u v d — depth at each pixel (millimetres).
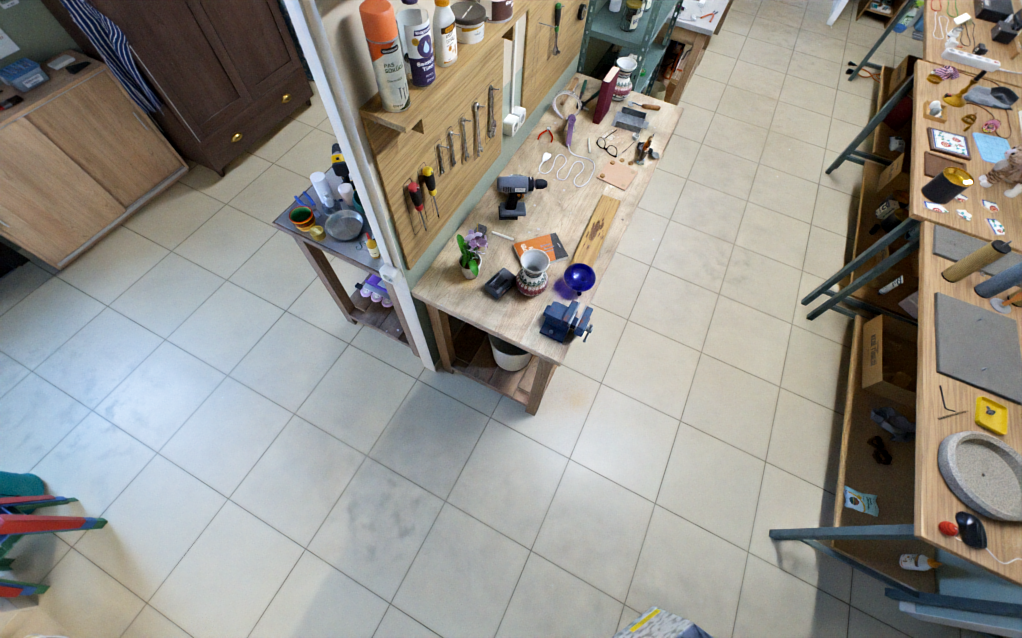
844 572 1980
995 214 1967
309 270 2674
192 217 2842
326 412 2241
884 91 3560
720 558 1986
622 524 2039
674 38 2893
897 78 3515
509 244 1733
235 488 2043
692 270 2804
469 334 2336
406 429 2215
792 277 2811
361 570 1902
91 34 2081
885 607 1918
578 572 1934
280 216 1728
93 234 2629
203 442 2141
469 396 2317
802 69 4027
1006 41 2714
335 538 1959
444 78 1013
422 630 1805
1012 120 2332
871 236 2752
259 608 1818
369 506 2030
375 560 1923
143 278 2594
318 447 2153
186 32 2417
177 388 2270
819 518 2090
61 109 2267
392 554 1937
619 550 1984
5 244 2494
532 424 2257
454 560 1936
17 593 1704
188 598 1825
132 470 2063
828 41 4297
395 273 1462
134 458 2090
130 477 2047
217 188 2977
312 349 2413
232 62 2715
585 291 1636
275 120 3176
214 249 2722
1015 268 1606
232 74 2744
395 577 1894
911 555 1800
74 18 2011
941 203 1977
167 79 2431
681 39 2879
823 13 4575
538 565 1941
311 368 2357
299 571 1890
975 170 2113
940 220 1933
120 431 2149
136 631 1762
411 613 1832
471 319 1555
